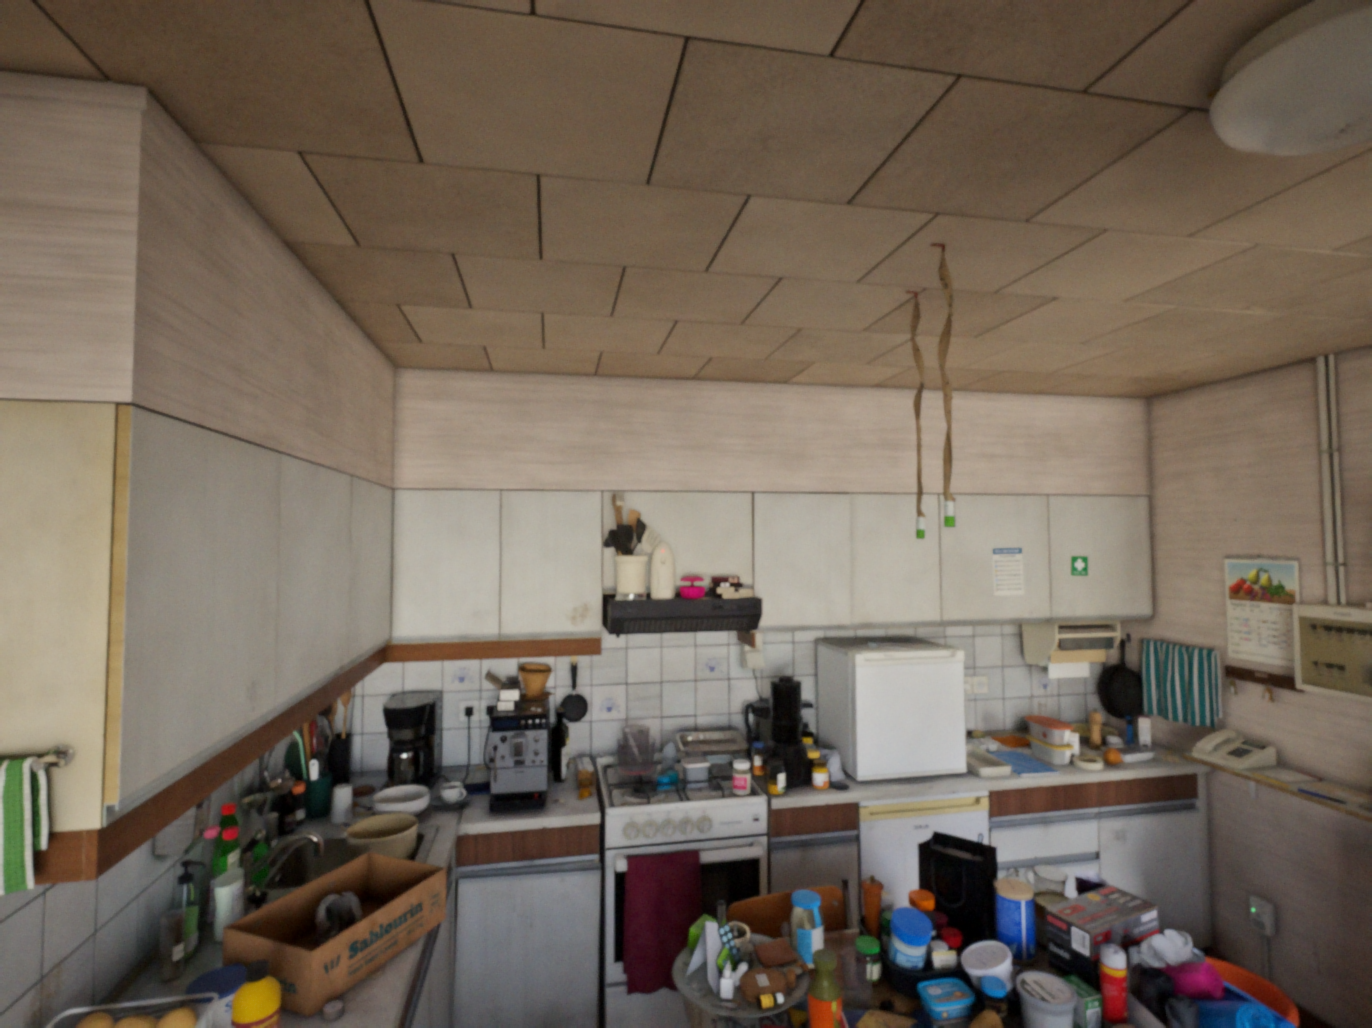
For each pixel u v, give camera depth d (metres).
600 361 2.638
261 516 1.465
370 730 2.929
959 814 2.806
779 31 0.925
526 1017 2.450
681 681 3.199
